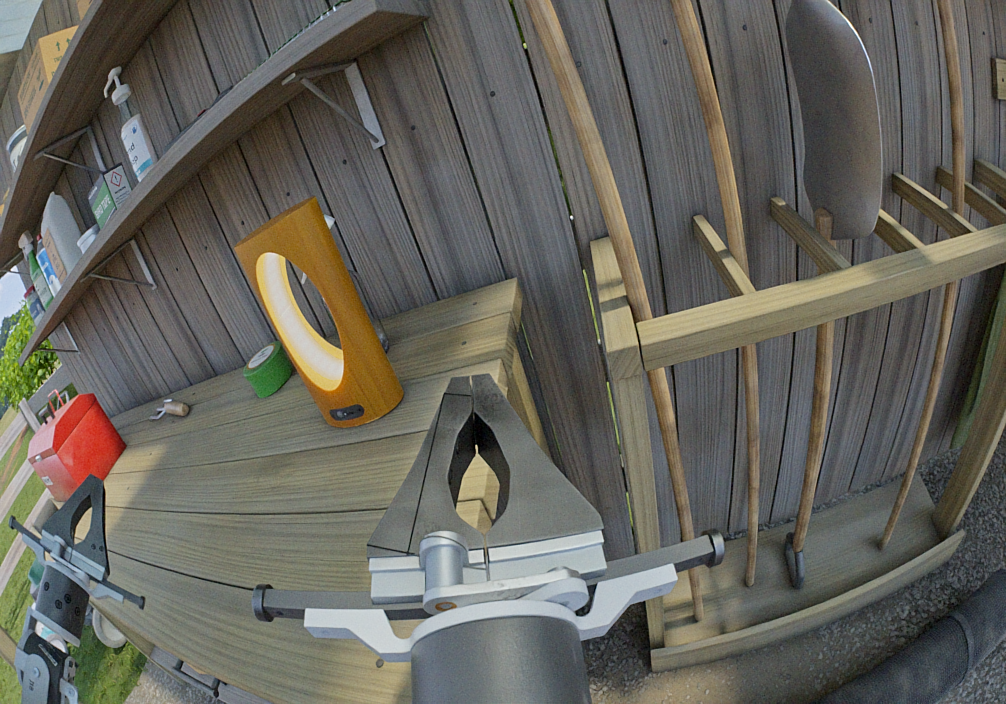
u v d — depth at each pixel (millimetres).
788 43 434
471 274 758
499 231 711
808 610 729
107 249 644
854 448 833
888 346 681
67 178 741
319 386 545
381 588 130
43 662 155
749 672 780
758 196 605
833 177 431
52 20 499
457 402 187
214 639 354
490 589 116
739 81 523
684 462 916
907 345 668
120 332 990
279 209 737
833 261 427
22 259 913
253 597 128
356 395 544
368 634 123
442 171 671
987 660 336
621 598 128
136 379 1085
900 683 437
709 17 485
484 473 427
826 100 386
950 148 440
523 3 524
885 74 434
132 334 983
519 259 731
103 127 664
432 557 126
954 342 628
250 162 694
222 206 746
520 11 531
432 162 665
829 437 827
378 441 529
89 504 294
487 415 181
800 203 593
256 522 487
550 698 92
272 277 512
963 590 524
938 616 543
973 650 340
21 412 2410
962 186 337
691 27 387
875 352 695
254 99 446
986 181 397
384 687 282
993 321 483
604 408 866
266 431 657
